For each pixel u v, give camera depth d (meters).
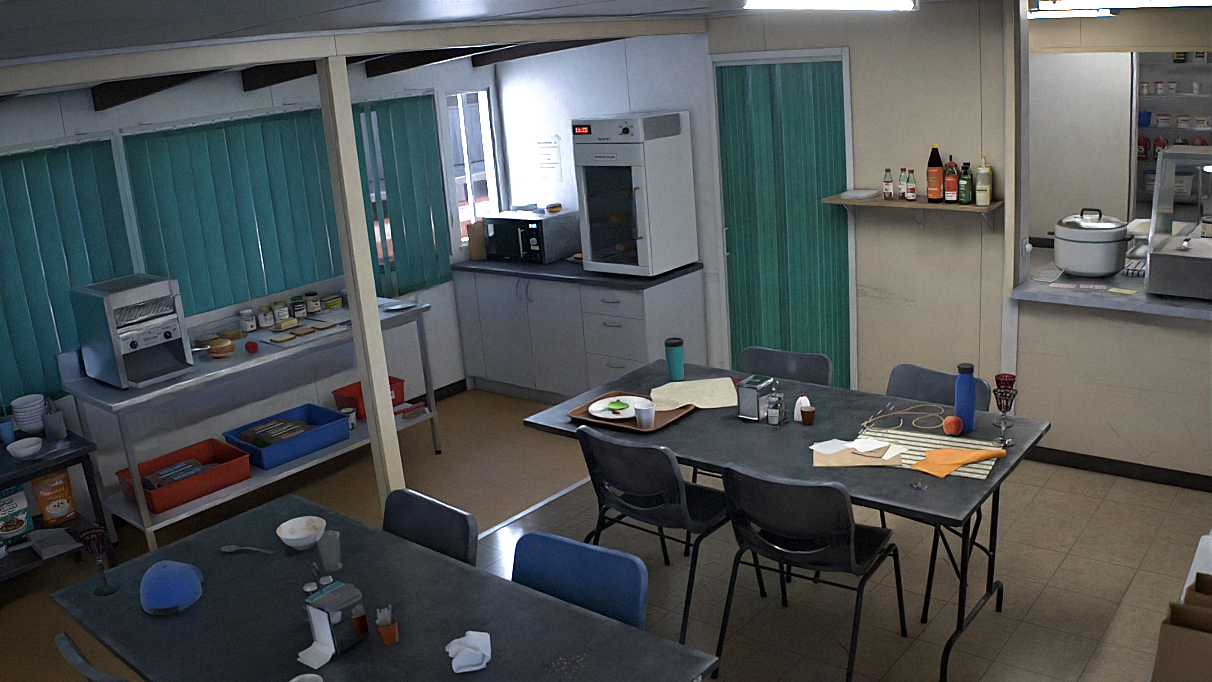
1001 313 4.847
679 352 4.285
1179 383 4.352
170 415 5.160
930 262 5.024
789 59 5.224
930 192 4.684
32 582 4.437
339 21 3.244
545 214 6.311
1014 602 3.702
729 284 5.885
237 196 5.215
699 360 6.057
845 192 5.033
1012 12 4.307
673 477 3.471
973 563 4.023
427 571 2.839
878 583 3.954
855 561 3.155
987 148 4.665
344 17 3.076
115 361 4.272
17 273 4.379
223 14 2.391
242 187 5.242
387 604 2.670
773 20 5.213
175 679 2.356
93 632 2.589
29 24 1.922
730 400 4.022
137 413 5.011
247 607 2.692
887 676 3.348
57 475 4.356
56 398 4.580
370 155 5.832
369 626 2.564
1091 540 4.088
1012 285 4.673
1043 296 4.562
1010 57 4.374
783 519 3.180
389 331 6.239
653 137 5.459
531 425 3.979
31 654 3.817
